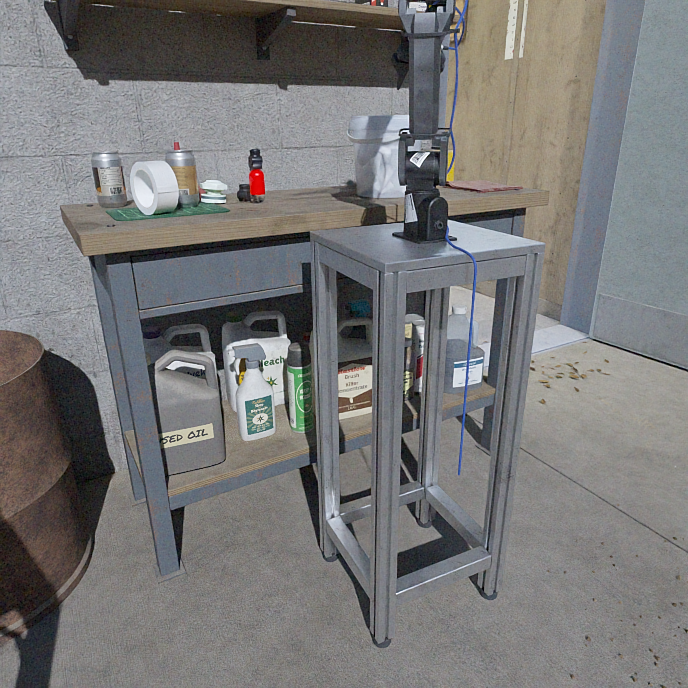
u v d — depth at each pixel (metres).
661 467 1.740
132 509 1.575
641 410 2.084
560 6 2.659
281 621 1.214
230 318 1.531
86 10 1.328
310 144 1.721
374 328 0.904
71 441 1.647
